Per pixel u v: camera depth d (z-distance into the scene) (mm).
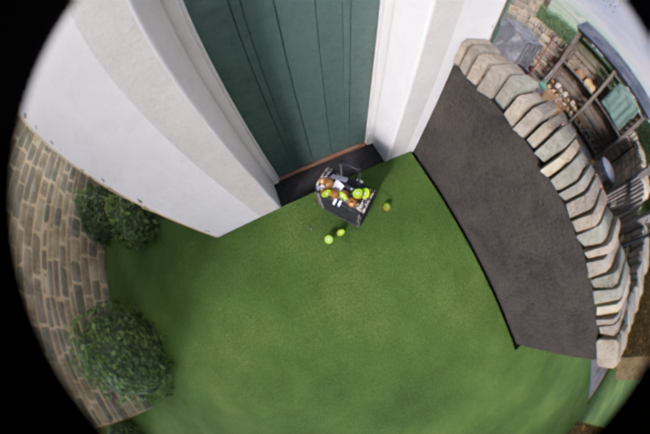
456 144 1166
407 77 902
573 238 559
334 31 729
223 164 811
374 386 1027
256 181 1060
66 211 707
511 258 1024
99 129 292
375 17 722
